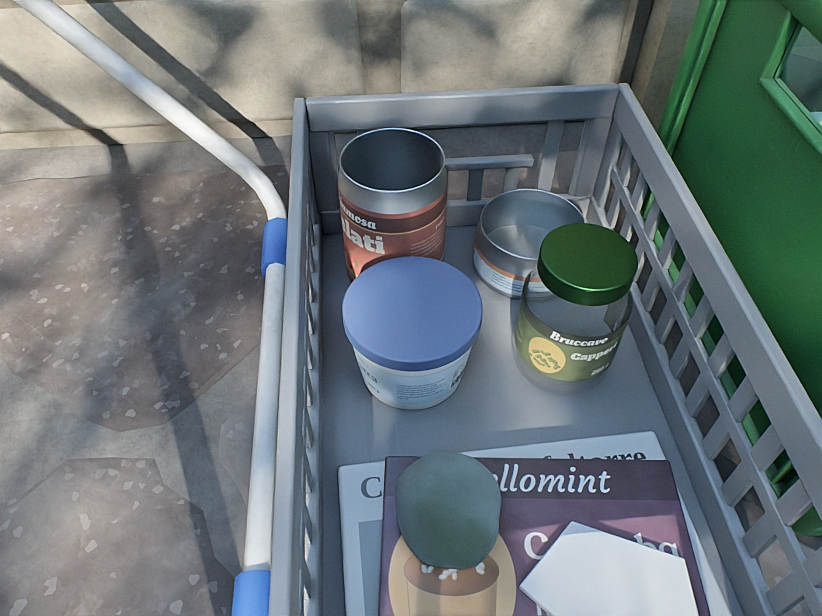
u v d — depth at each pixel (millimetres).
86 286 520
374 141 468
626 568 346
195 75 591
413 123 477
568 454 404
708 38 425
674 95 473
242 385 461
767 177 381
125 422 439
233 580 373
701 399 392
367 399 443
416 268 432
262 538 366
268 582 349
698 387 394
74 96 594
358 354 412
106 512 398
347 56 593
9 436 434
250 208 582
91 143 641
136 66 579
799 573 308
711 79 434
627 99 462
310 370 430
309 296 463
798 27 348
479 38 589
